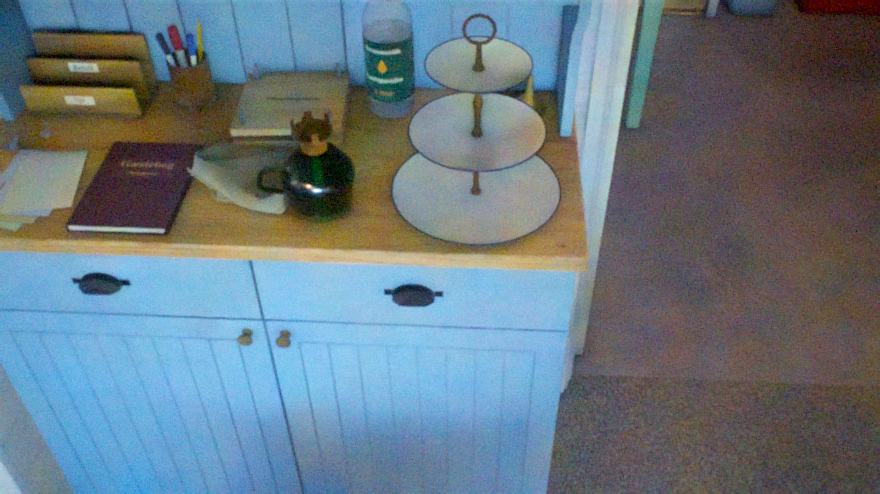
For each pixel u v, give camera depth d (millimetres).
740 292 2363
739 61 3276
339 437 1568
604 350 2212
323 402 1497
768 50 3336
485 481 1641
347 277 1279
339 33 1466
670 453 1981
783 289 2370
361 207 1285
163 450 1633
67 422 1587
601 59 1471
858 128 2940
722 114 3010
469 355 1386
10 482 1613
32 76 1472
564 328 1328
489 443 1553
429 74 1133
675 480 1928
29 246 1245
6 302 1364
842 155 2826
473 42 1128
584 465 1959
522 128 1241
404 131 1431
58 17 1477
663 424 2040
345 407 1504
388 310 1324
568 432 2026
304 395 1487
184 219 1268
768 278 2403
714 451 1984
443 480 1648
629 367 2170
